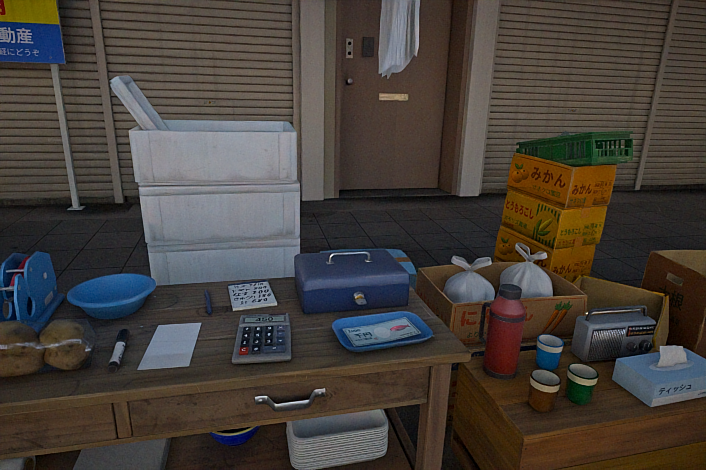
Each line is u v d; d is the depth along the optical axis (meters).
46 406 0.727
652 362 1.126
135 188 3.646
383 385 0.899
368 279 1.045
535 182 2.030
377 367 0.852
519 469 0.978
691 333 1.773
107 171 3.558
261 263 1.760
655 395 1.044
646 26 4.263
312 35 3.519
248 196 1.651
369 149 4.231
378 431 1.023
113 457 1.033
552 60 4.152
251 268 1.758
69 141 3.316
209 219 1.646
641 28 4.257
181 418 0.817
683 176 4.879
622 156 1.831
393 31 0.803
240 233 1.693
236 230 1.685
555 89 4.236
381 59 0.888
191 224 1.636
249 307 1.056
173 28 3.378
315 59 3.576
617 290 1.903
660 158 4.741
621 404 1.061
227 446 1.103
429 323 1.008
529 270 1.453
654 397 1.045
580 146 1.957
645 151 4.627
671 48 4.393
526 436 0.954
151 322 0.983
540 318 1.377
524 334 1.383
